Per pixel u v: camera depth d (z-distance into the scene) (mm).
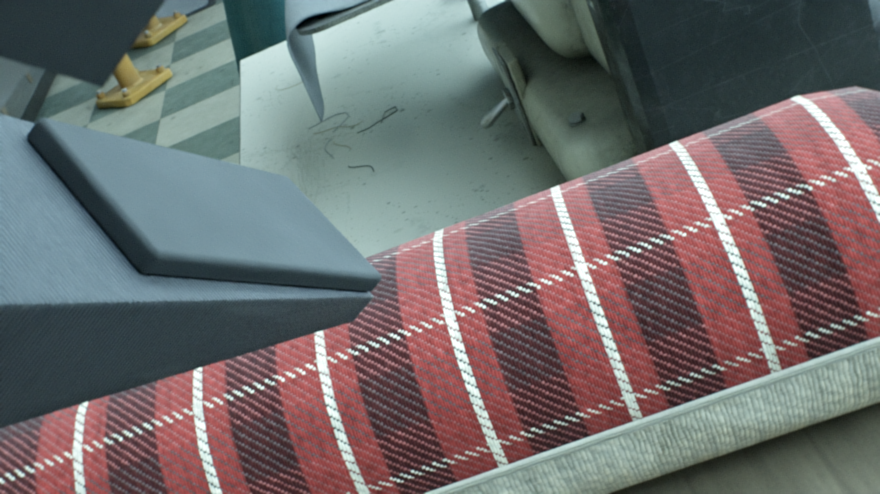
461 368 238
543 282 241
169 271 76
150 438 251
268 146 954
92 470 251
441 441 239
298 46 844
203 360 85
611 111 648
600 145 638
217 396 251
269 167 913
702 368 233
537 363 235
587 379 234
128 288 71
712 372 233
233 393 250
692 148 259
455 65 949
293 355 251
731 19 566
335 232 103
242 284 84
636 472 248
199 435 248
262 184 100
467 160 785
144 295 72
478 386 237
